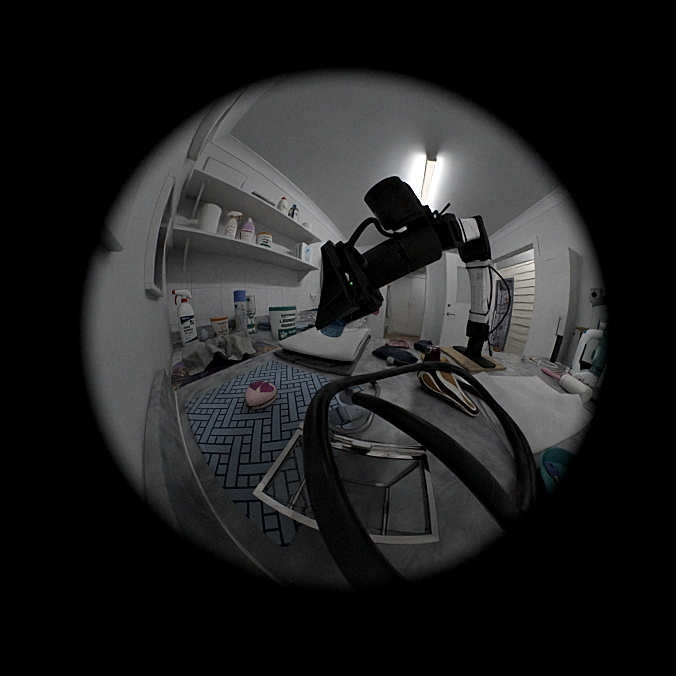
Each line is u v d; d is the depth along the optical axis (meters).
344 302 0.153
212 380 0.183
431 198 0.746
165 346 0.167
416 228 0.105
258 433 0.110
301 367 0.304
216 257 0.485
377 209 0.104
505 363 0.243
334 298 0.148
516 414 0.071
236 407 0.139
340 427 0.141
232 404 0.142
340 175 0.662
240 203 0.401
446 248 0.130
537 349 0.338
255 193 0.398
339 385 0.122
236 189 0.286
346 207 1.184
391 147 0.311
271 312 0.460
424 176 0.495
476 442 0.075
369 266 0.139
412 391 0.214
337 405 0.184
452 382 0.162
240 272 0.681
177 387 0.117
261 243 0.639
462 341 1.541
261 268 0.846
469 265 0.226
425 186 0.590
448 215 0.100
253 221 0.629
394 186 0.075
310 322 0.984
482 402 0.133
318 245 1.517
